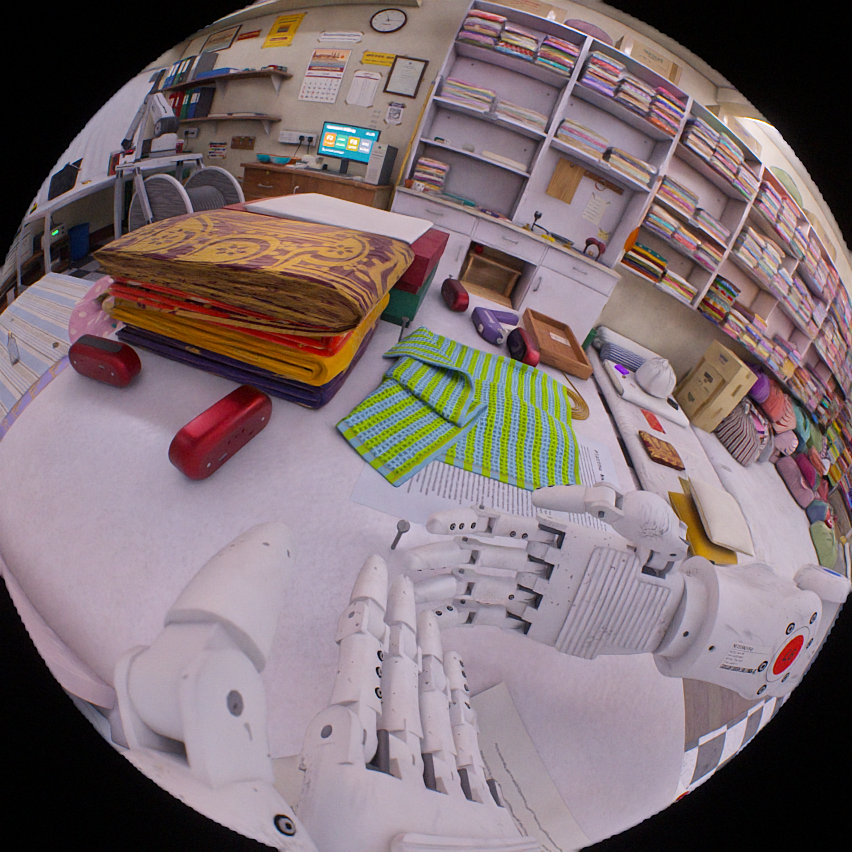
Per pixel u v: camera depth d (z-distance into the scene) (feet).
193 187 4.685
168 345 1.048
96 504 0.575
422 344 1.445
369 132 5.951
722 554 3.719
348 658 0.271
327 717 0.202
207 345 0.941
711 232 5.802
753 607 0.370
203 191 4.388
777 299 6.162
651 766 0.442
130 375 0.816
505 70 5.101
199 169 4.452
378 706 0.233
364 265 0.946
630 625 0.498
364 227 1.423
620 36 3.481
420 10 4.054
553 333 2.219
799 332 6.900
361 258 0.986
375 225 1.505
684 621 0.441
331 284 0.778
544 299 7.260
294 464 0.879
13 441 0.511
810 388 7.092
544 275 6.906
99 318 1.739
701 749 1.845
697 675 0.390
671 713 0.573
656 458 5.419
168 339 0.953
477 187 7.152
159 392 0.887
